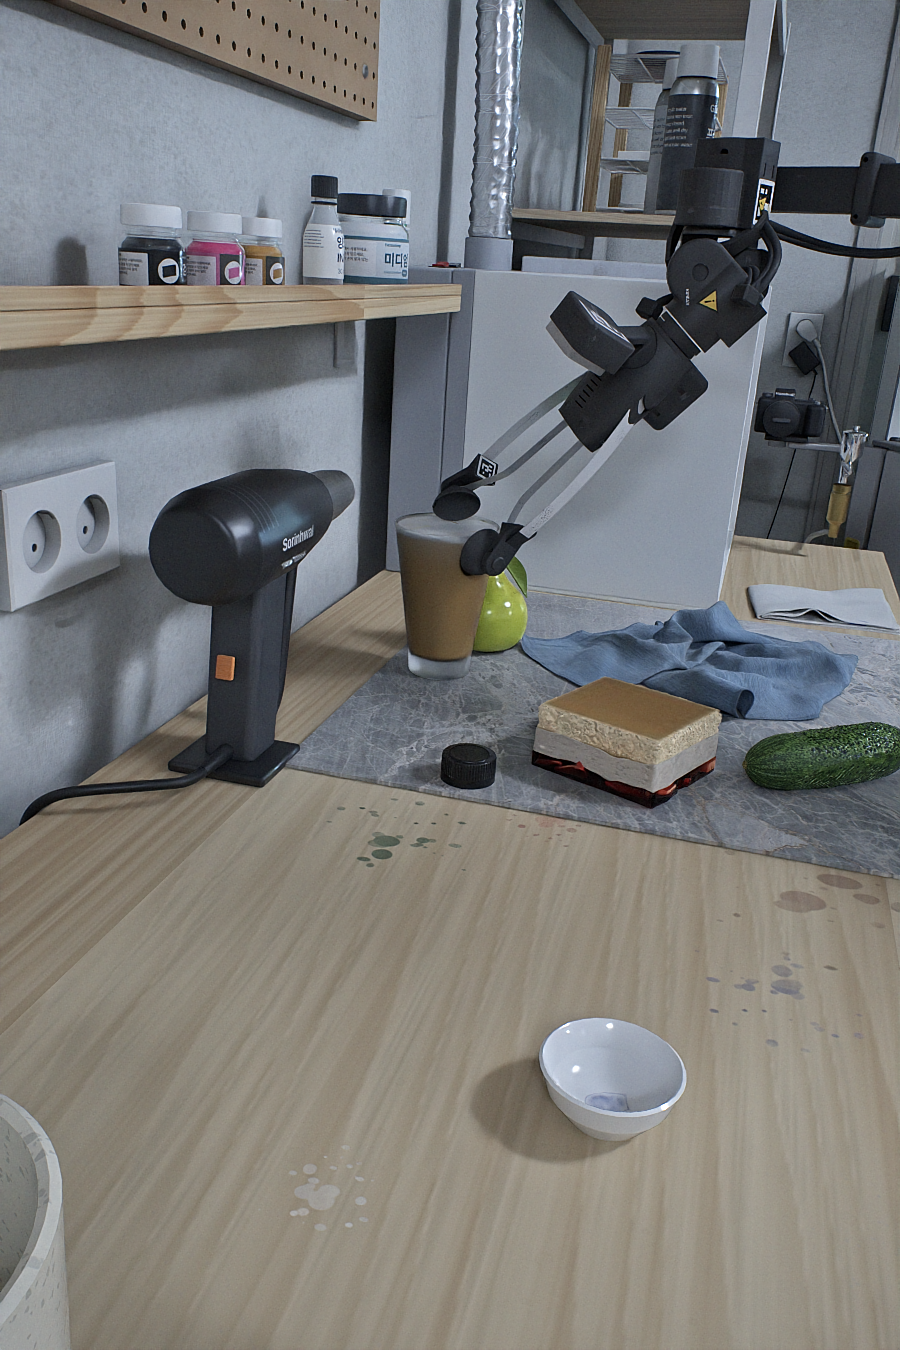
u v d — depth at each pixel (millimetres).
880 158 798
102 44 705
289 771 782
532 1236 421
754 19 1414
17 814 738
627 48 2545
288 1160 448
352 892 638
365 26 1052
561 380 1172
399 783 766
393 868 666
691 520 1181
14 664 711
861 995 576
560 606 1190
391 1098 484
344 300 845
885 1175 461
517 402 1192
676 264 812
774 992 573
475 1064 508
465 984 563
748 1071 515
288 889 637
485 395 1199
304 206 1023
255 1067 498
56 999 534
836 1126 486
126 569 822
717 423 1143
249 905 619
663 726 762
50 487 699
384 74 1163
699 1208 438
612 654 1005
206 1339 374
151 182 779
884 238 2531
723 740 871
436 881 655
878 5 2399
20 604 688
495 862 680
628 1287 403
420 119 1288
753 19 1414
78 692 785
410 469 1248
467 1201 434
